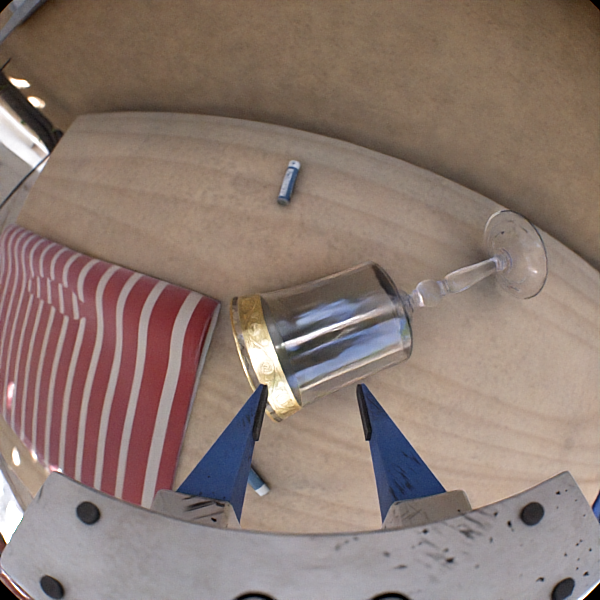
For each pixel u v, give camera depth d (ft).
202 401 0.711
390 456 0.269
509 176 0.720
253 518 0.636
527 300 0.705
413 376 0.692
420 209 0.778
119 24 0.498
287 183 0.776
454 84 0.522
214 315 0.742
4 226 1.778
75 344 0.743
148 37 0.587
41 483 0.657
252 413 0.355
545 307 0.696
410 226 0.769
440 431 0.657
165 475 0.657
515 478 0.596
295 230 0.785
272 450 0.677
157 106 1.017
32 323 0.772
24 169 1.757
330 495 0.642
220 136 0.873
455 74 0.489
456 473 0.626
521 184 0.717
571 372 0.644
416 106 0.661
